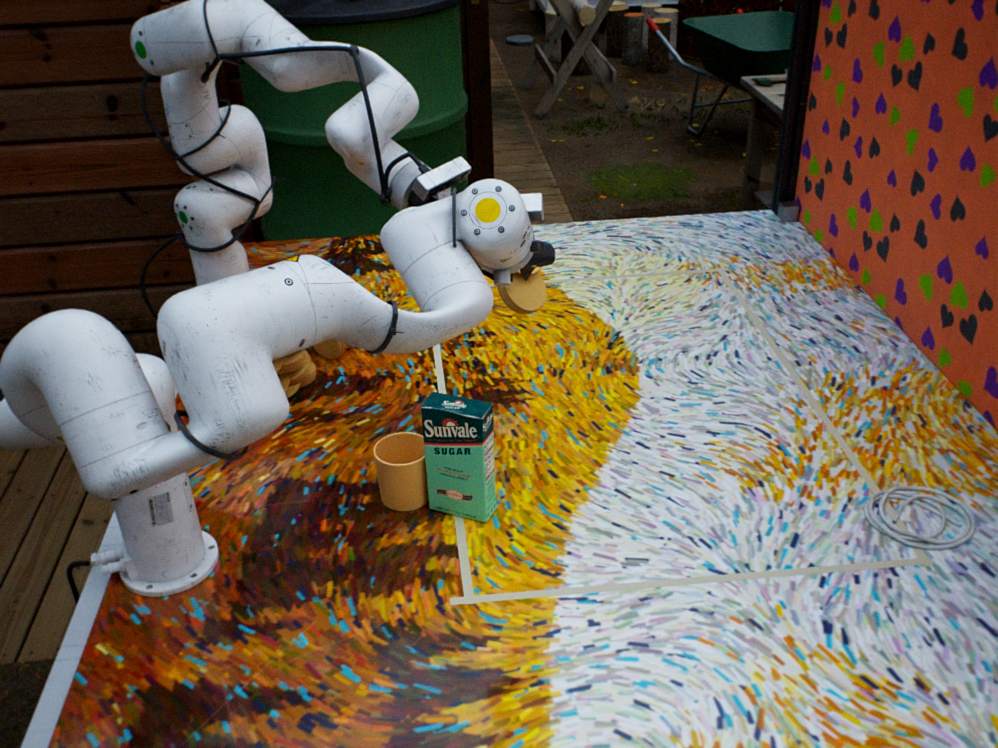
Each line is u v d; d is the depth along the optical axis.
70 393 0.837
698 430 1.533
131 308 3.227
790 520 1.340
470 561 1.288
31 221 3.045
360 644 1.168
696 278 2.004
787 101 2.167
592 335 1.809
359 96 1.354
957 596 1.208
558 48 6.973
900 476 1.418
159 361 1.158
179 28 1.369
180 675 1.135
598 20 5.585
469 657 1.145
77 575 2.503
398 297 1.969
